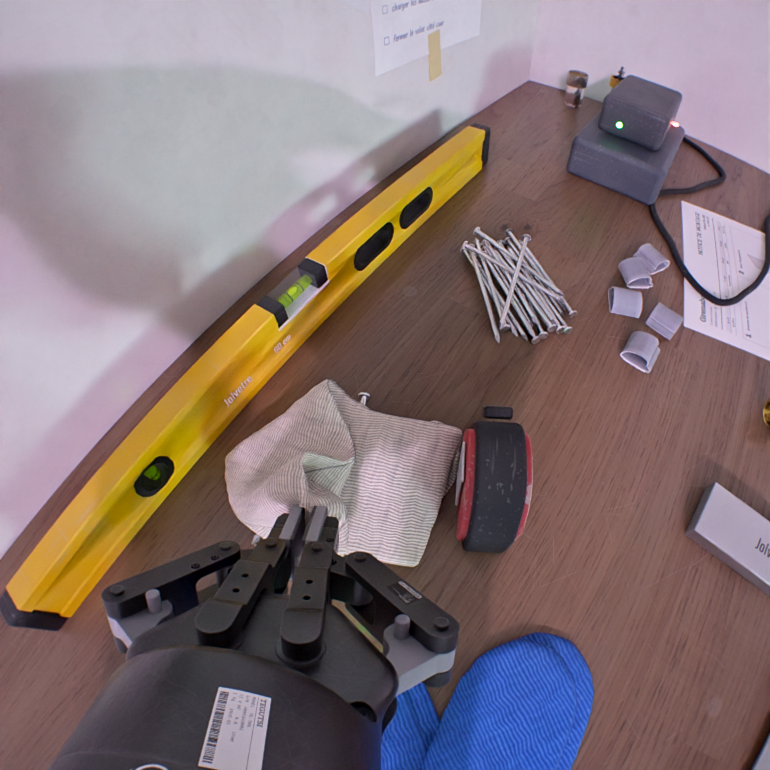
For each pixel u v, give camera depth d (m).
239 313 0.357
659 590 0.229
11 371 0.216
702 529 0.232
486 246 0.369
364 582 0.152
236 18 0.218
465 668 0.217
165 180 0.250
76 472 0.287
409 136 0.449
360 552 0.170
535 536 0.253
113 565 0.251
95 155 0.200
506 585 0.240
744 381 0.300
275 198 0.344
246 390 0.303
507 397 0.304
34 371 0.231
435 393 0.308
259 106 0.277
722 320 0.332
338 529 0.201
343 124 0.358
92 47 0.162
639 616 0.223
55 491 0.279
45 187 0.185
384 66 0.351
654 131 0.364
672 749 0.179
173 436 0.257
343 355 0.329
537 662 0.210
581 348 0.322
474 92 0.505
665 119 0.349
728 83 0.427
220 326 0.351
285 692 0.076
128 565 0.251
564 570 0.241
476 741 0.190
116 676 0.075
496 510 0.203
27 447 0.247
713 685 0.195
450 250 0.383
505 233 0.379
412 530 0.245
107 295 0.257
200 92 0.233
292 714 0.071
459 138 0.401
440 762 0.184
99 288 0.249
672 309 0.340
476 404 0.302
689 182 0.445
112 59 0.175
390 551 0.241
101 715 0.061
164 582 0.134
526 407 0.299
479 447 0.211
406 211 0.390
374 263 0.367
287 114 0.302
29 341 0.220
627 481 0.267
